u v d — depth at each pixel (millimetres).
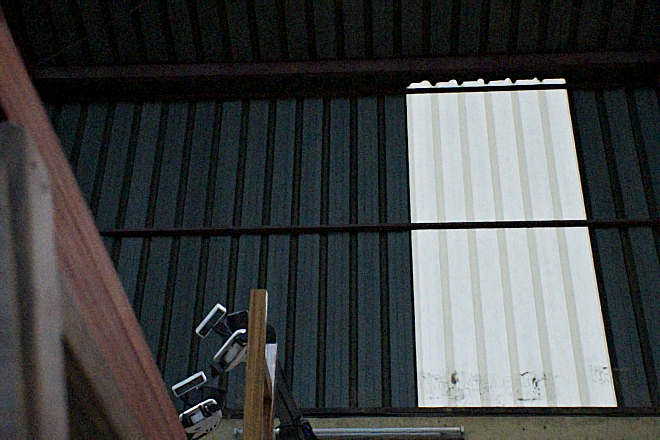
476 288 6220
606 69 7048
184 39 6957
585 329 5995
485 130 6882
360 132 6930
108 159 6908
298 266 6343
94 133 7044
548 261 6271
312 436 2730
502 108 6984
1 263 622
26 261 637
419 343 6025
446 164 6736
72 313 898
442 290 6209
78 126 7103
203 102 7157
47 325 639
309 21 6868
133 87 7240
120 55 7058
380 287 6235
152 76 6989
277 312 6164
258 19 6836
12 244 641
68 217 907
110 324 1037
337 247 6408
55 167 875
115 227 6589
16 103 788
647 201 6510
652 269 6205
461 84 7153
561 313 6062
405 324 6073
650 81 6976
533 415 5610
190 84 7207
